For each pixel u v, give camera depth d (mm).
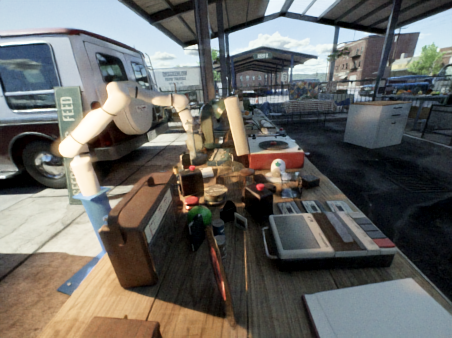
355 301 359
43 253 1523
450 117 3358
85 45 2105
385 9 9872
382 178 2394
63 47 1983
